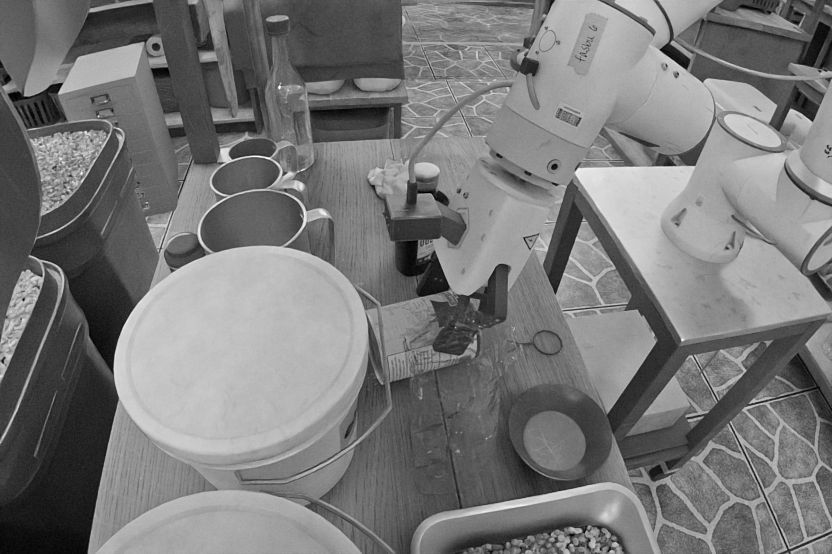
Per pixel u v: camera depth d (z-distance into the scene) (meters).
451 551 0.377
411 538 0.387
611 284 1.692
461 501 0.411
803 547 1.034
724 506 1.134
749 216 0.636
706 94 0.386
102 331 0.823
